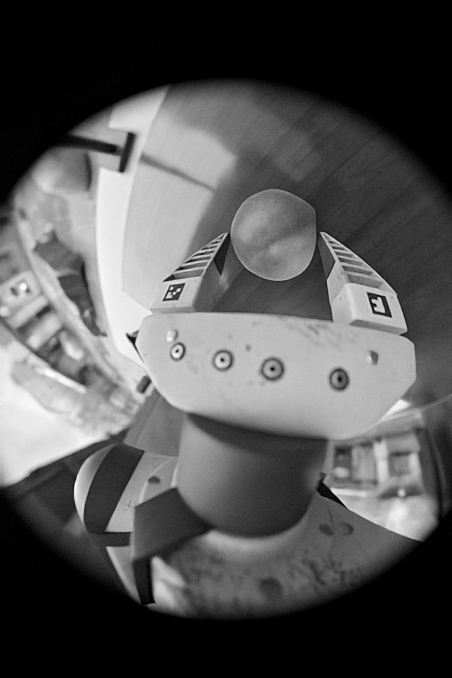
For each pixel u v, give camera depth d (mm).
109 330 2495
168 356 54
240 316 51
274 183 77
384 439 2725
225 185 88
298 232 67
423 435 487
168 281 78
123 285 232
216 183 87
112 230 140
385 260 85
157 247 159
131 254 174
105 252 176
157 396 891
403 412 270
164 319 61
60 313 3225
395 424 2093
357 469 3433
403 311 108
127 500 54
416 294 84
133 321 323
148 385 3853
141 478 74
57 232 782
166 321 60
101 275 224
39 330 3011
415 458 1500
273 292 173
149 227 136
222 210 110
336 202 70
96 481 51
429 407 557
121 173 68
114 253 176
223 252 90
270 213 61
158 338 59
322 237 69
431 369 128
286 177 69
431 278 59
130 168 67
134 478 71
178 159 65
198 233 136
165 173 78
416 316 99
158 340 58
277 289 167
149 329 63
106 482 55
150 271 194
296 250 77
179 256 166
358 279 51
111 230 140
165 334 58
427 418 601
